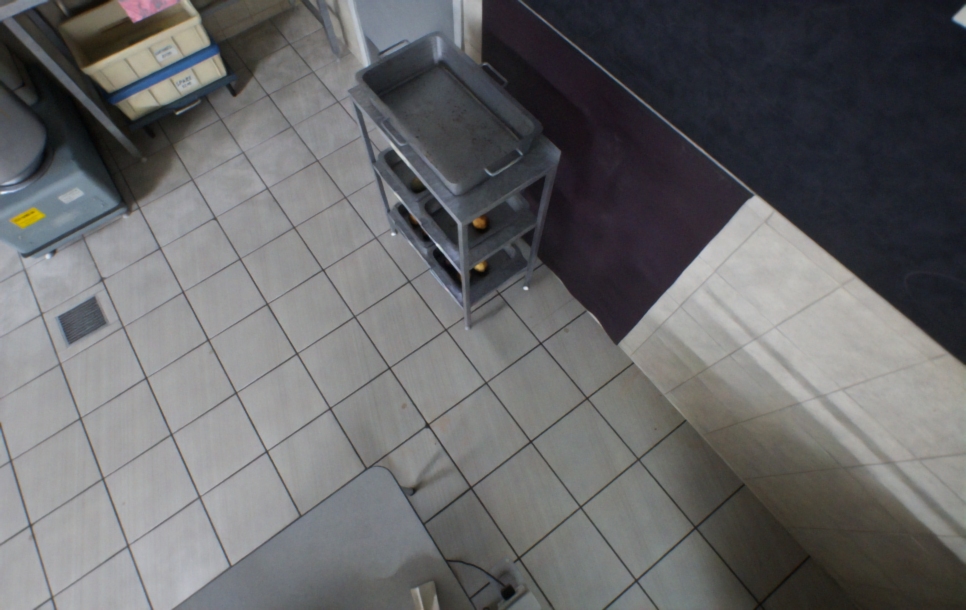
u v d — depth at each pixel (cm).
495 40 158.8
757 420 157.4
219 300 228.8
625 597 173.5
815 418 134.0
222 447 201.1
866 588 159.3
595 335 213.7
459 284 204.4
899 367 103.4
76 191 221.2
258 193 253.3
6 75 219.3
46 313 230.0
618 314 193.9
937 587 131.2
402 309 222.8
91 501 194.8
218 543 186.5
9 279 238.6
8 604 181.3
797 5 79.2
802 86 85.6
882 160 81.6
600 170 151.2
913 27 68.6
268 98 280.3
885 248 89.4
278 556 118.3
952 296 84.4
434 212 178.6
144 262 239.1
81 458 201.8
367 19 244.4
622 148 136.6
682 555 178.0
